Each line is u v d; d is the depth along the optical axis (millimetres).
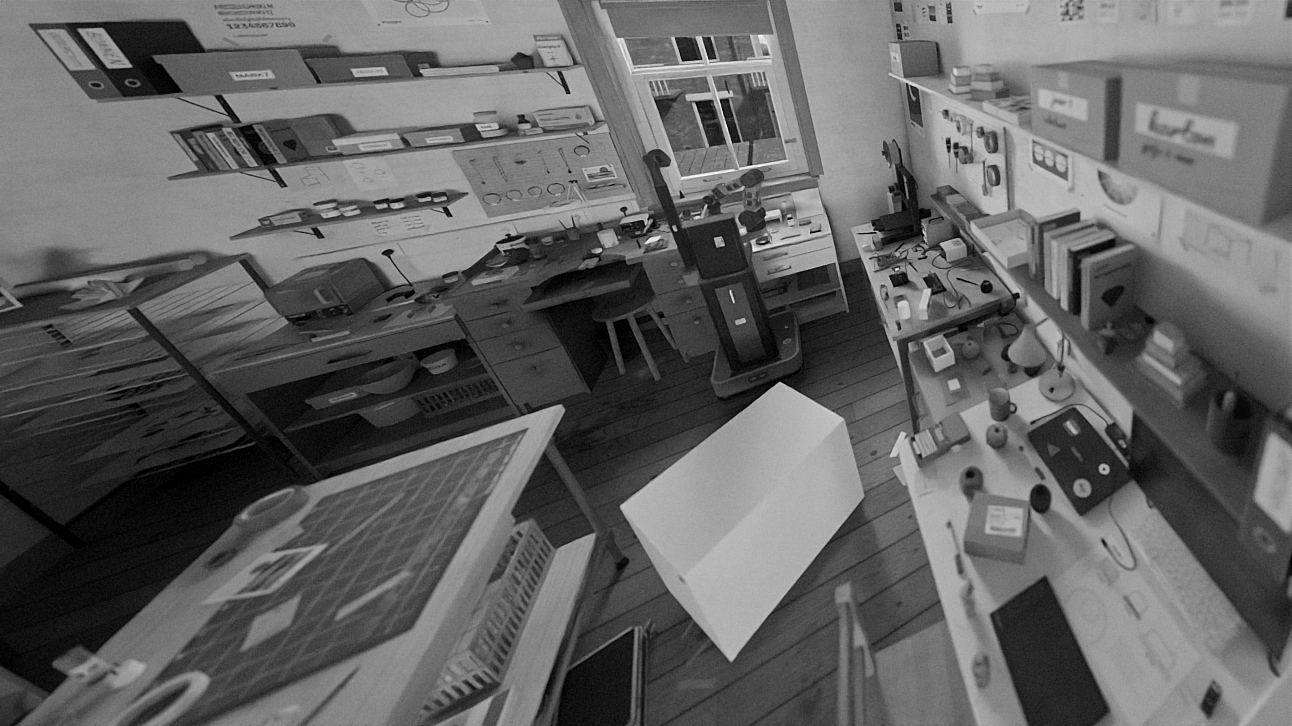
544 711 1288
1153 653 1004
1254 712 824
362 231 2383
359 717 868
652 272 2594
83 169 1931
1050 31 1449
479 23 2356
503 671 1345
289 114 2150
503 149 2539
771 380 2526
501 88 2471
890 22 3359
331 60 2023
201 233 2133
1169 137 777
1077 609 1083
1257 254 926
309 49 2019
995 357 1938
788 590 1695
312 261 2304
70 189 1931
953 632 1051
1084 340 1205
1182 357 1026
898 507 1967
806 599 1666
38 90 1828
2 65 1776
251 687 912
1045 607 1083
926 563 1762
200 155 1939
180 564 1858
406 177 2400
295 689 909
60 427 1812
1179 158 767
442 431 2396
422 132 2252
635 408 2533
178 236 2104
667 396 2606
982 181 2255
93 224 1984
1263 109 613
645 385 2693
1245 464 864
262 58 1928
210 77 1877
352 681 917
